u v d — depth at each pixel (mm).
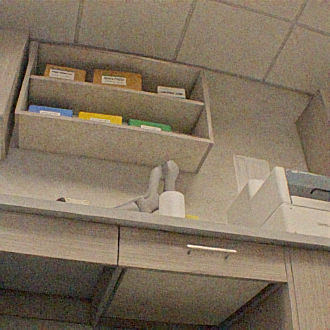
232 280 1224
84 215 1156
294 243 1243
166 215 1231
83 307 1663
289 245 1254
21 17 2324
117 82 2092
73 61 2201
